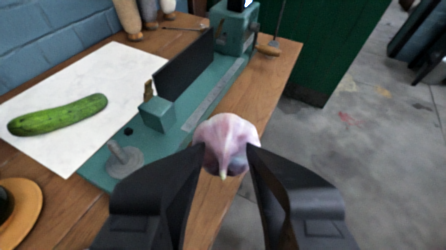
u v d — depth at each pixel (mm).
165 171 86
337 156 1426
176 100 412
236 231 1094
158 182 76
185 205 106
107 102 421
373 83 1990
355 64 2198
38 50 480
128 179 77
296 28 1377
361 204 1213
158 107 328
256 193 117
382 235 1107
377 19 1130
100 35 605
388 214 1181
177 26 690
